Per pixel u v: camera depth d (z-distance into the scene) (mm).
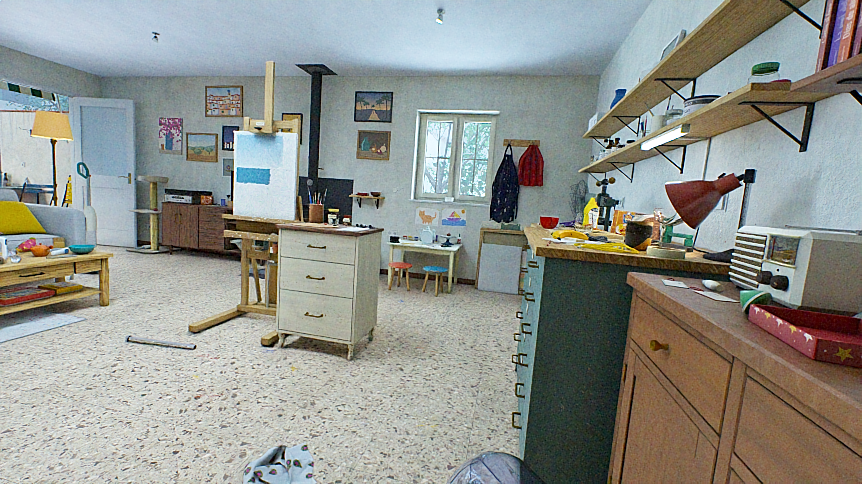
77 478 1246
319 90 4523
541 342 1192
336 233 2181
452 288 4308
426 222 4615
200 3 3059
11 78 4572
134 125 5207
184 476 1286
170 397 1748
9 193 3450
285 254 2286
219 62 4515
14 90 4916
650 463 845
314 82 4488
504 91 4269
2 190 3406
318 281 2251
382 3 2850
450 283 4064
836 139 972
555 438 1209
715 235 1495
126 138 5212
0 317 2524
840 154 955
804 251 680
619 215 1880
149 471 1297
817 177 1021
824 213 987
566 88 4118
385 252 4775
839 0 794
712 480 601
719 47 1449
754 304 617
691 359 697
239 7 3079
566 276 1156
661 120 1829
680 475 710
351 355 2260
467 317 3273
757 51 1338
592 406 1173
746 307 649
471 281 4551
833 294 666
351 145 4750
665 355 806
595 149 3921
